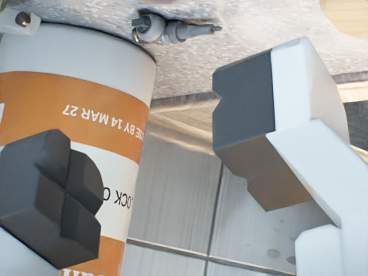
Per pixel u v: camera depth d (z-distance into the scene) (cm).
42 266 13.5
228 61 43.1
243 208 67.3
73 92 40.3
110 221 40.9
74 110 40.2
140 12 37.9
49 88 40.3
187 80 48.2
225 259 65.9
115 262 41.6
